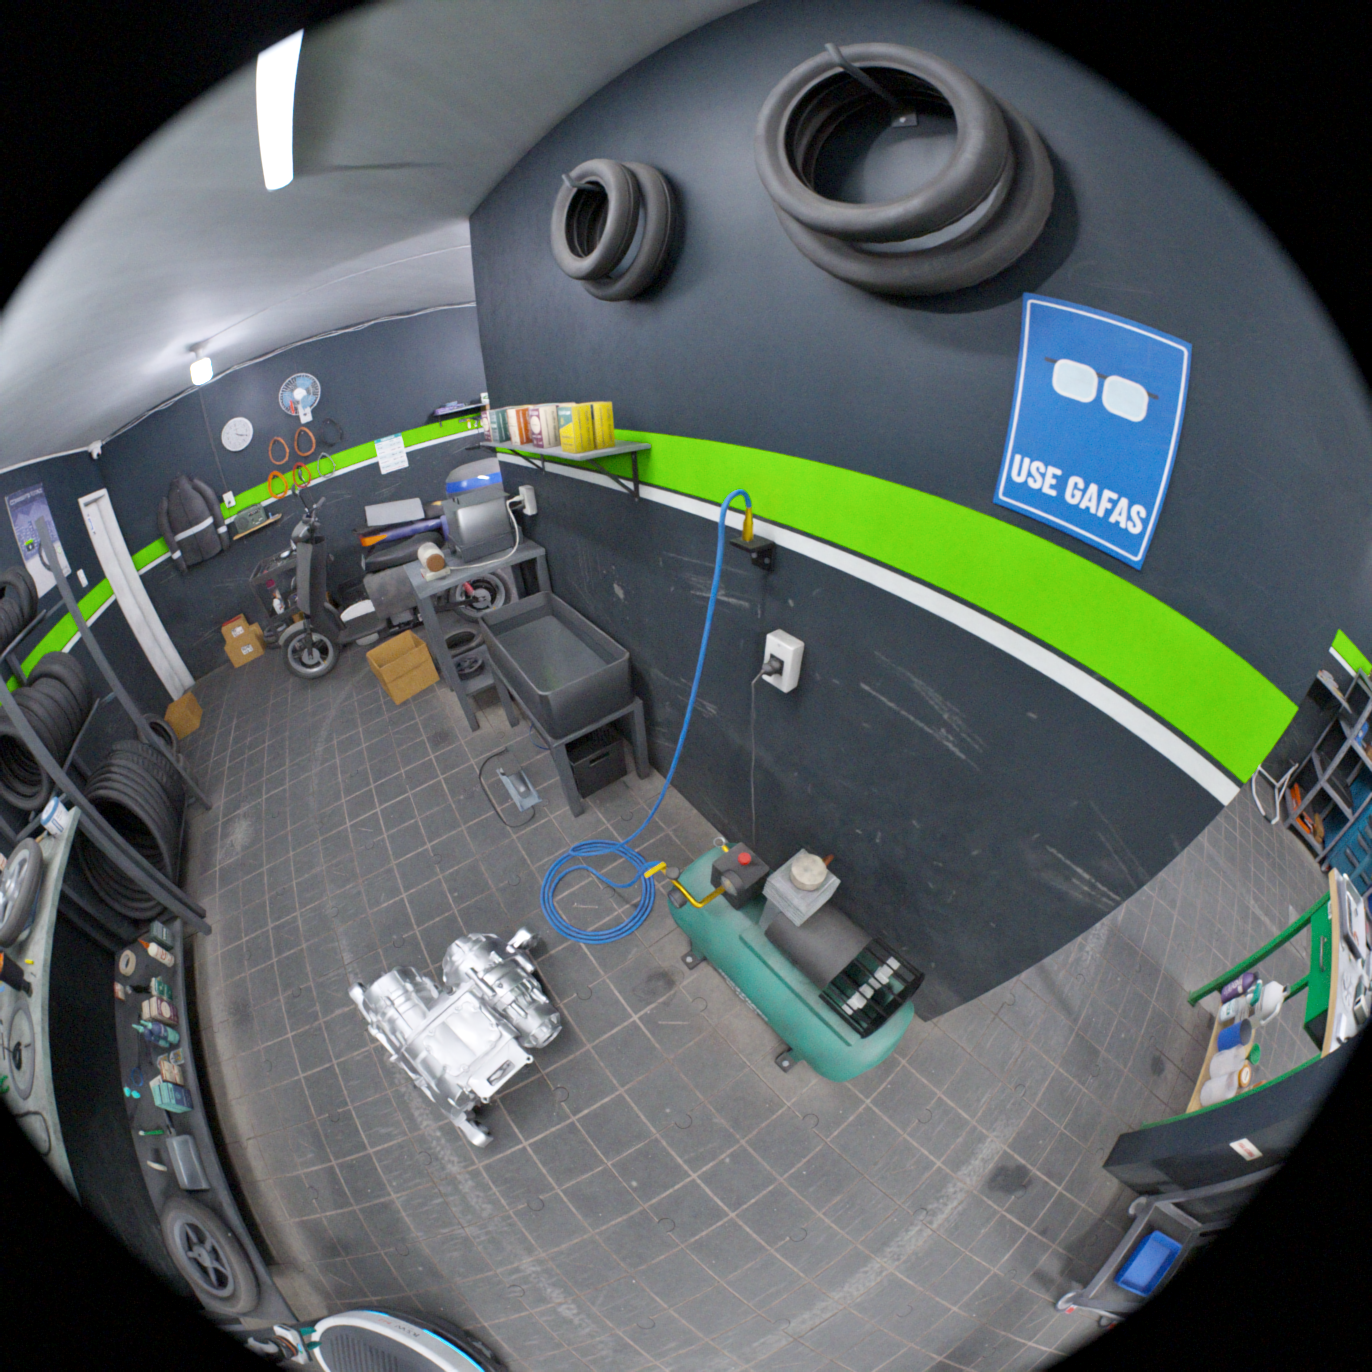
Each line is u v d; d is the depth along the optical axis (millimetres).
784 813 1245
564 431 937
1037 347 312
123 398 925
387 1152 737
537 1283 477
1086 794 502
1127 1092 598
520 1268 512
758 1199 706
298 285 1090
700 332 712
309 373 2210
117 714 1485
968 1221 495
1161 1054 631
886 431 554
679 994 1210
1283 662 186
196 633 2574
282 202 414
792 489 754
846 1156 772
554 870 1546
